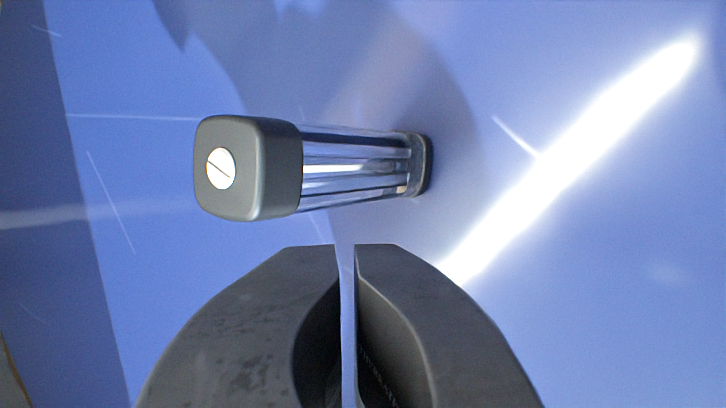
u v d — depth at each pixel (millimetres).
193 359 76
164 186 507
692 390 249
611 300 268
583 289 276
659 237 251
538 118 280
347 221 370
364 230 362
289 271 110
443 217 323
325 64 366
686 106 238
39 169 688
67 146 628
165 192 507
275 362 76
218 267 469
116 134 553
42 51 644
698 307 244
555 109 274
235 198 194
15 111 718
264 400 68
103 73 556
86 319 651
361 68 348
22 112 703
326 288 100
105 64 551
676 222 246
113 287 596
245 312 90
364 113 350
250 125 185
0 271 831
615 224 263
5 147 756
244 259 445
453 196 317
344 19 352
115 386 623
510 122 290
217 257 468
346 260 375
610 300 268
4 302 836
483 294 312
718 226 235
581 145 268
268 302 94
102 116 567
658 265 253
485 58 295
